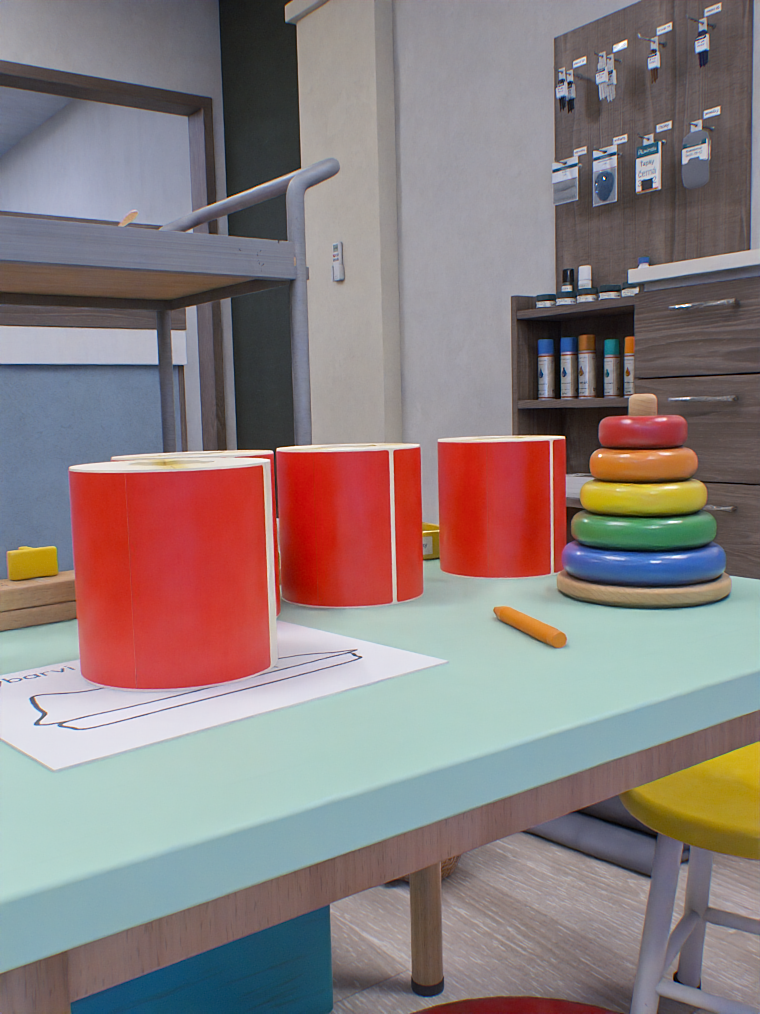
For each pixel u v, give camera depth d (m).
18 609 0.611
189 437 5.588
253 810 0.324
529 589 0.695
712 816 0.764
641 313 2.342
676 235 2.836
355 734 0.396
